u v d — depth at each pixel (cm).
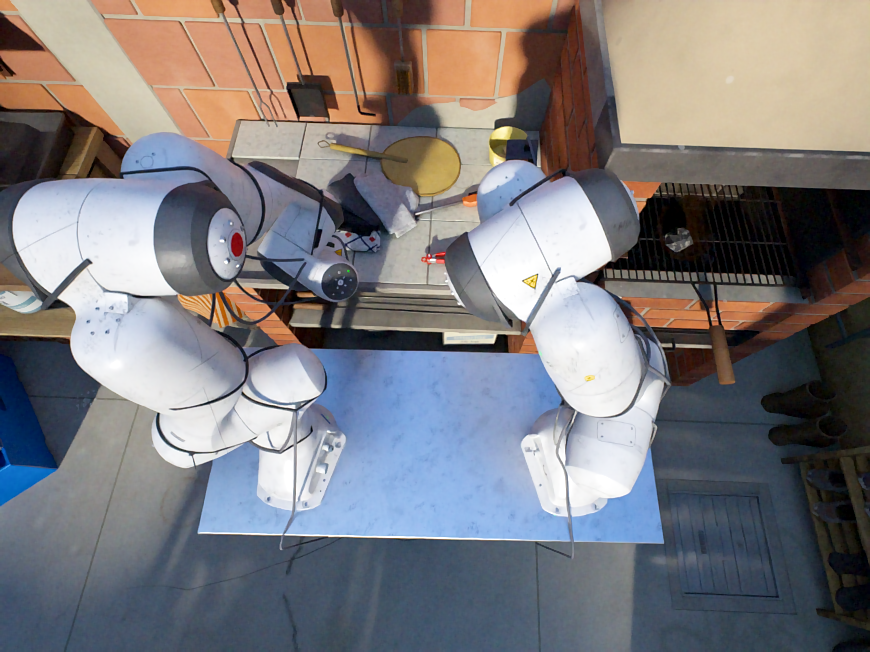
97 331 41.1
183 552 173.3
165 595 168.0
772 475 185.9
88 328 41.3
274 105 134.1
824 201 113.6
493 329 158.9
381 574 171.1
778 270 128.7
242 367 57.5
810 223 117.8
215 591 168.6
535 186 50.2
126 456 186.7
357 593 168.7
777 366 203.9
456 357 107.0
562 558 173.7
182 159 46.5
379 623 165.1
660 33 66.7
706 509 181.6
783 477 185.7
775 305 120.5
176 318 45.5
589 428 64.2
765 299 119.7
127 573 170.6
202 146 49.8
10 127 138.4
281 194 63.7
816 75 62.9
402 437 99.8
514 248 46.3
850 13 58.5
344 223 116.7
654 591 169.8
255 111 136.0
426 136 135.1
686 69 62.9
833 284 112.5
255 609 166.5
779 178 73.5
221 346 52.8
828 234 112.0
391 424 100.9
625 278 116.9
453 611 166.7
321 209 77.1
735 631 165.1
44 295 42.5
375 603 167.5
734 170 72.2
